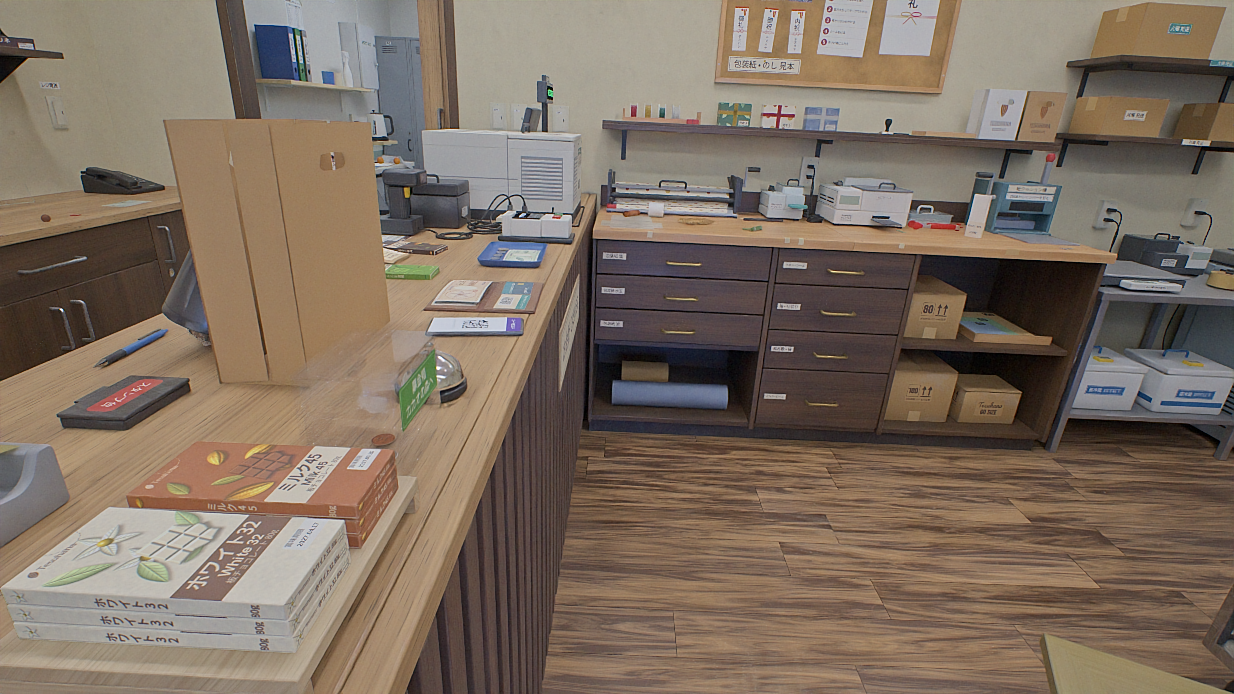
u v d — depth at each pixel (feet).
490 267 4.354
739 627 5.113
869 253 7.095
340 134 2.521
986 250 6.996
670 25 8.047
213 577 1.122
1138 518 6.842
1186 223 8.816
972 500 7.042
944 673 4.760
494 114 8.445
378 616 1.339
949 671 4.780
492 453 2.056
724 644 4.938
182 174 2.087
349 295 2.678
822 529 6.413
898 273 7.178
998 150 8.564
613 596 5.382
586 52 8.182
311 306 2.351
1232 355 8.404
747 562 5.878
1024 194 7.894
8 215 6.243
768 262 7.153
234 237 2.193
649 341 7.544
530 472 3.112
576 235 5.669
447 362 2.331
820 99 8.355
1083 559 6.130
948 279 9.163
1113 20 7.600
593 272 7.228
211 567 1.146
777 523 6.476
